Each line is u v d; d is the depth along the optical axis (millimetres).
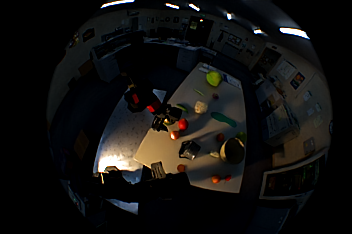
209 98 838
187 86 859
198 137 610
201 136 619
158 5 1653
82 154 523
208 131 651
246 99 2359
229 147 597
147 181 180
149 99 299
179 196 896
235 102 915
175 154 519
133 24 2222
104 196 94
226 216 756
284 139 1178
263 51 2890
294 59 876
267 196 741
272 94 1755
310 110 575
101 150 451
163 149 518
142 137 610
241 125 761
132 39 1160
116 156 479
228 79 1148
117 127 588
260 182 1137
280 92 1556
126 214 508
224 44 4088
